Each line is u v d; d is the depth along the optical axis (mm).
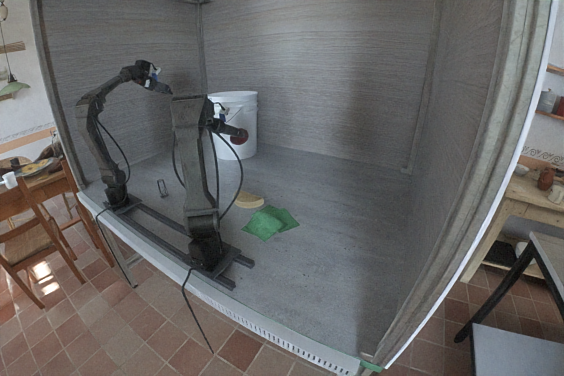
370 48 1010
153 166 1251
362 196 957
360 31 994
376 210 863
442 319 1188
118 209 808
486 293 1298
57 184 1327
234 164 1259
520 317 1075
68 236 1817
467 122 305
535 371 625
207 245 556
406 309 285
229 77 1491
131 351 1017
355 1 934
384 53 989
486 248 1237
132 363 959
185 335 1150
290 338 442
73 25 766
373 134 1198
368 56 1033
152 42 1166
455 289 1372
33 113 2189
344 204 903
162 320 1219
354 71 1101
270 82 1363
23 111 2066
